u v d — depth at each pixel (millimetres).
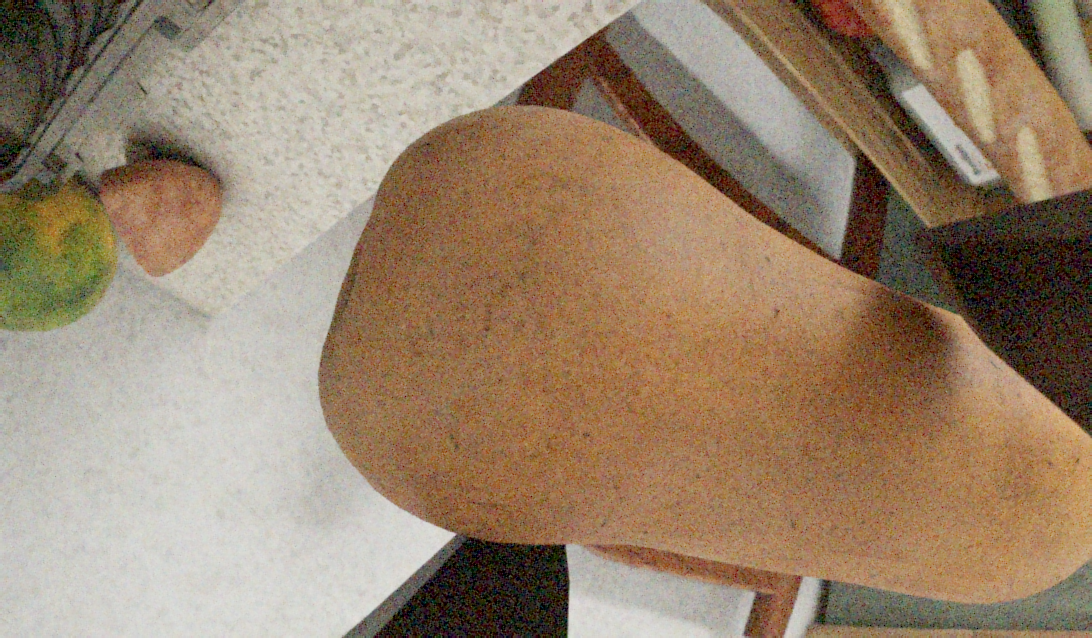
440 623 93
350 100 205
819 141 834
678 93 686
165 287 368
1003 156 454
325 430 419
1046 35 456
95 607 324
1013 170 458
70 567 321
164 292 377
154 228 235
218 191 256
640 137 534
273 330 412
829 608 643
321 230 273
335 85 201
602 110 616
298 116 218
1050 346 79
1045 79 432
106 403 348
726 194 586
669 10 707
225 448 382
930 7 382
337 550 408
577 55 473
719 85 731
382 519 429
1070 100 492
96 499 336
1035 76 421
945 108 445
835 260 646
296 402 412
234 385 392
